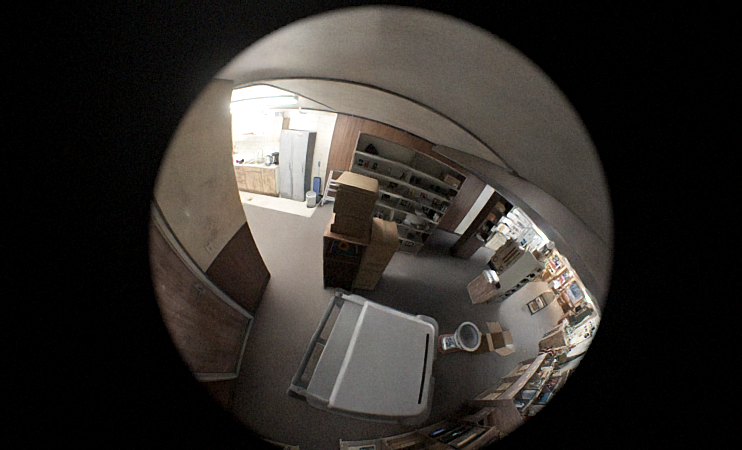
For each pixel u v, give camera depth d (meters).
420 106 0.674
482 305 2.615
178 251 0.277
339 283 2.003
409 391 0.491
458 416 0.778
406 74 0.319
